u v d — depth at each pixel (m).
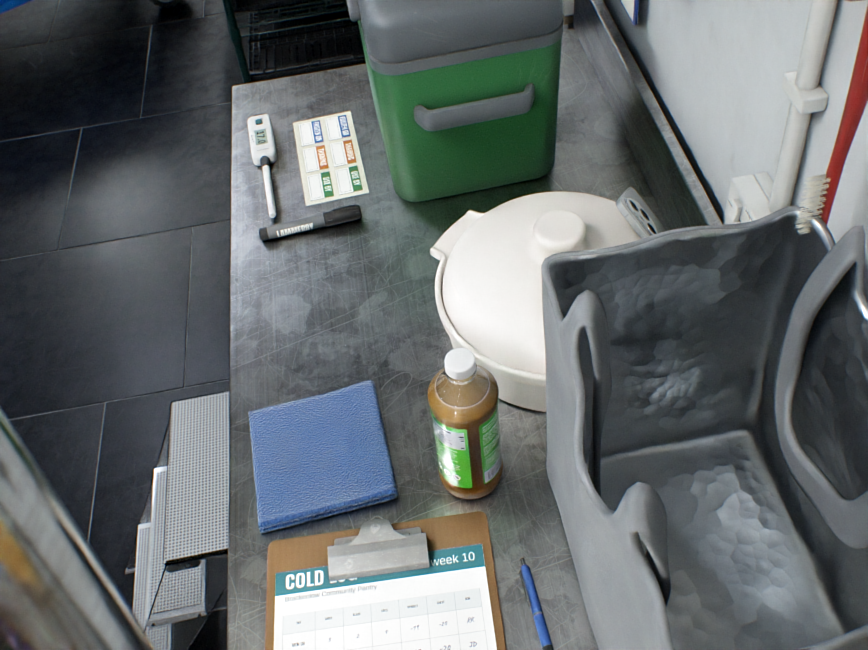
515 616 0.876
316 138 1.406
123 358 2.402
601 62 1.407
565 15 1.713
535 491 0.964
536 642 0.857
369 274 1.202
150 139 3.043
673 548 0.898
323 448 1.012
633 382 0.898
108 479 2.152
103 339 2.454
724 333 0.880
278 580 0.918
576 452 0.643
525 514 0.948
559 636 0.859
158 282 2.582
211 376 2.334
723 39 1.023
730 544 0.897
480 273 1.030
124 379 2.353
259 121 1.416
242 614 0.902
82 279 2.618
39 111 3.213
